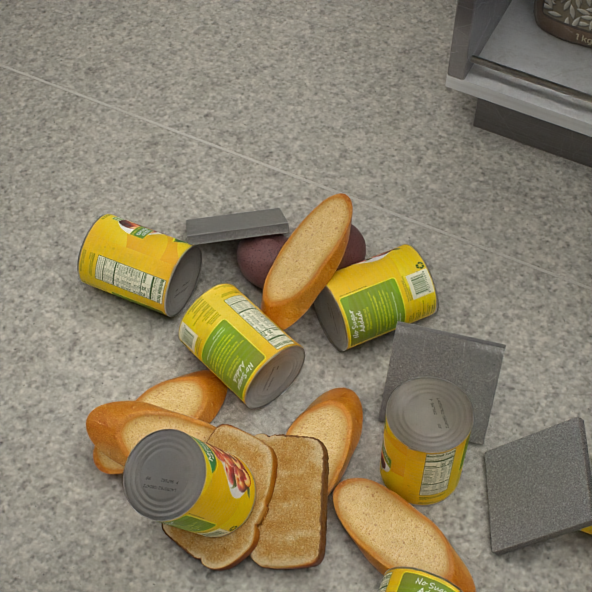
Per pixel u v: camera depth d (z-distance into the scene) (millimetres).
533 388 1179
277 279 1178
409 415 1044
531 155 1362
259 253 1208
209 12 1505
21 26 1491
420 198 1324
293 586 1058
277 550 1052
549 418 1159
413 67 1447
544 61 1319
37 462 1130
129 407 1094
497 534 1075
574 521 1025
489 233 1295
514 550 1065
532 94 1289
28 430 1150
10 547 1079
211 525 1016
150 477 986
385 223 1303
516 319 1228
